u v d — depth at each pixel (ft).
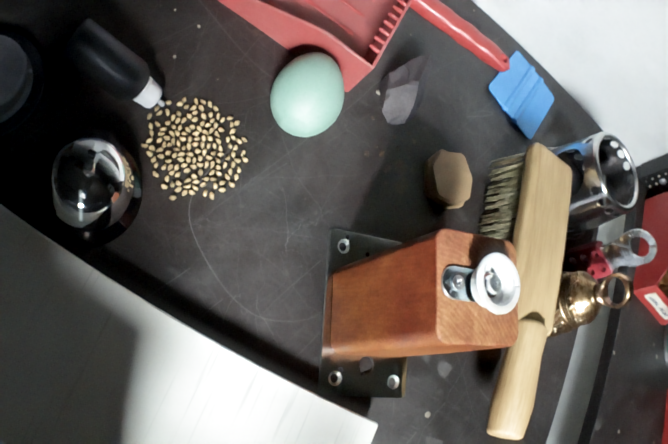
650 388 2.006
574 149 1.976
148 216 1.232
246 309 1.289
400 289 1.110
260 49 1.495
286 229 1.393
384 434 1.369
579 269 1.840
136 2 1.346
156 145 1.283
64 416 0.953
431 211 1.630
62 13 1.234
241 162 1.381
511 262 1.030
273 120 1.456
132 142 1.255
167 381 1.081
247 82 1.448
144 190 1.242
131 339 1.068
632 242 2.158
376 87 1.656
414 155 1.655
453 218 1.665
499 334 1.046
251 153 1.400
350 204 1.502
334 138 1.533
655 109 2.060
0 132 1.080
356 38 1.659
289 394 1.201
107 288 1.072
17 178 1.095
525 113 1.958
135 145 1.257
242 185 1.366
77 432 0.957
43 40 1.194
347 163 1.532
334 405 1.244
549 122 2.049
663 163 2.206
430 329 0.993
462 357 1.550
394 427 1.388
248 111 1.427
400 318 1.091
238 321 1.272
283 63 1.519
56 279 1.022
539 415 1.644
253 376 1.173
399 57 1.739
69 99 1.199
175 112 1.328
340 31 1.636
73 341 1.007
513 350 1.375
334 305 1.372
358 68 1.484
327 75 1.337
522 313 1.412
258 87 1.460
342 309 1.328
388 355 1.358
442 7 1.648
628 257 1.655
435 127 1.729
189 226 1.274
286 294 1.347
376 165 1.577
